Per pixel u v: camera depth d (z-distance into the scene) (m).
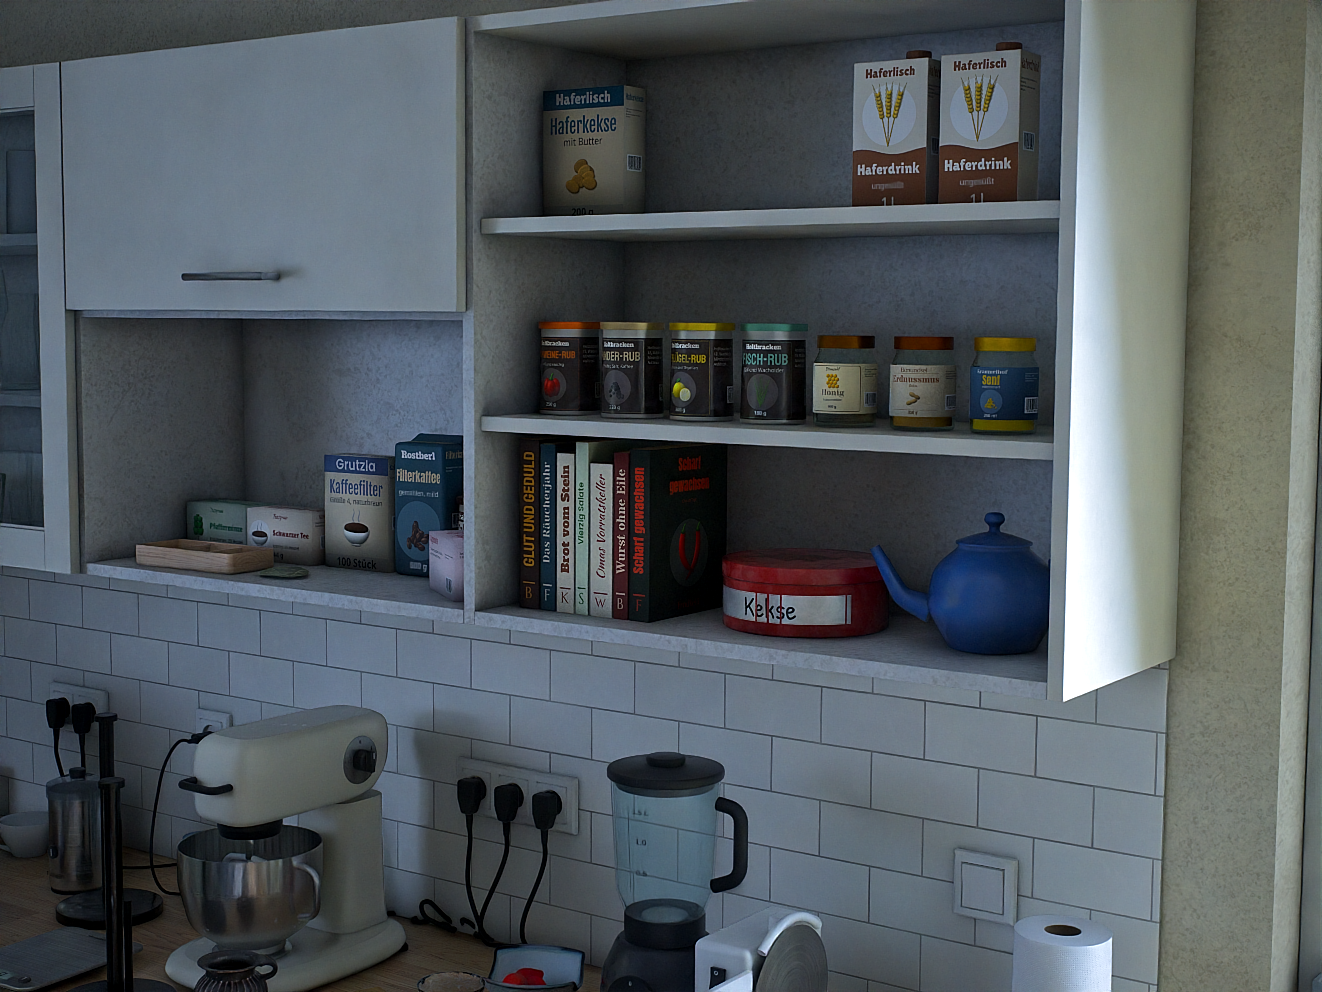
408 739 2.886
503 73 2.355
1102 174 1.921
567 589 2.355
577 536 2.340
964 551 2.098
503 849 2.790
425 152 2.336
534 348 2.436
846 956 2.460
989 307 2.276
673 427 2.188
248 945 2.594
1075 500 1.914
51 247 2.770
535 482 2.373
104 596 3.281
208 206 2.569
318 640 2.983
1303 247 2.082
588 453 2.322
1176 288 2.111
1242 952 2.159
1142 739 2.204
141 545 2.778
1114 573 2.011
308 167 2.454
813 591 2.177
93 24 3.199
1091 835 2.250
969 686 1.979
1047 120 2.216
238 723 3.105
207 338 2.972
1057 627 1.917
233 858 2.662
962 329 2.299
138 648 3.239
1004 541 2.086
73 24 3.229
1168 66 2.052
